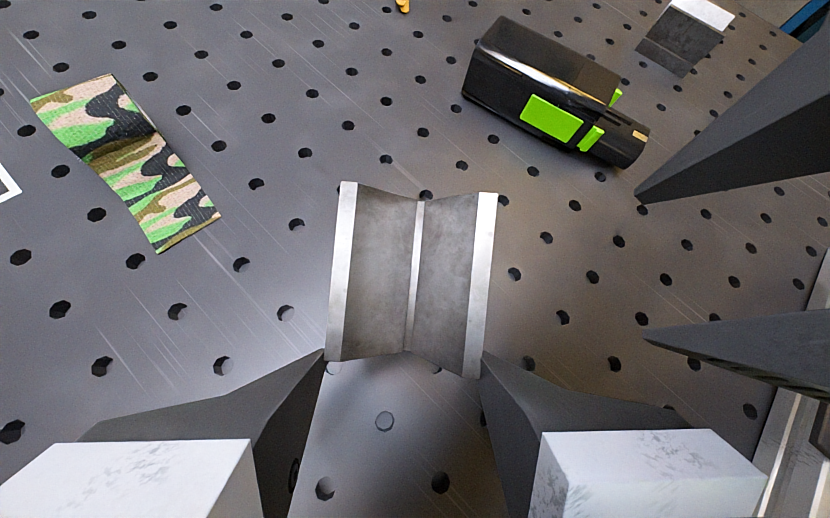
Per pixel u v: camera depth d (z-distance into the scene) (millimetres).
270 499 71
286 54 313
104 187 238
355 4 356
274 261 235
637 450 61
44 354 194
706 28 345
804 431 222
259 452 65
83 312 205
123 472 54
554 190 296
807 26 1586
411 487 194
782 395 244
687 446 62
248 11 328
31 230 219
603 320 254
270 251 237
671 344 71
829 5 1710
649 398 235
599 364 240
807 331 51
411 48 341
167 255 226
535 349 237
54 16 291
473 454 206
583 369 237
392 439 203
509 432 83
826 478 191
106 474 54
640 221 296
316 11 342
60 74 269
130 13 305
